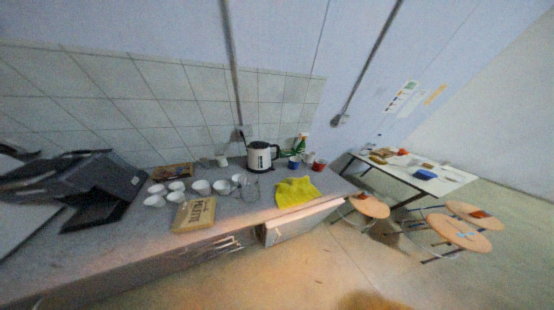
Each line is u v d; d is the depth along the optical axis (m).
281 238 0.913
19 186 0.281
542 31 1.564
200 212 0.450
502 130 1.947
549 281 0.980
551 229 1.397
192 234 0.419
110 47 0.381
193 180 0.648
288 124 0.832
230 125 0.698
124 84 0.445
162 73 0.456
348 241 1.151
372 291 0.869
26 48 0.335
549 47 1.554
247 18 0.430
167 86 0.487
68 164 0.363
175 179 0.645
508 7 0.739
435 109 1.378
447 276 0.968
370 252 1.082
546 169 1.743
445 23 0.682
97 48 0.372
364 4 0.507
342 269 0.966
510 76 1.796
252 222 0.468
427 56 0.806
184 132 0.641
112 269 0.337
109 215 0.425
